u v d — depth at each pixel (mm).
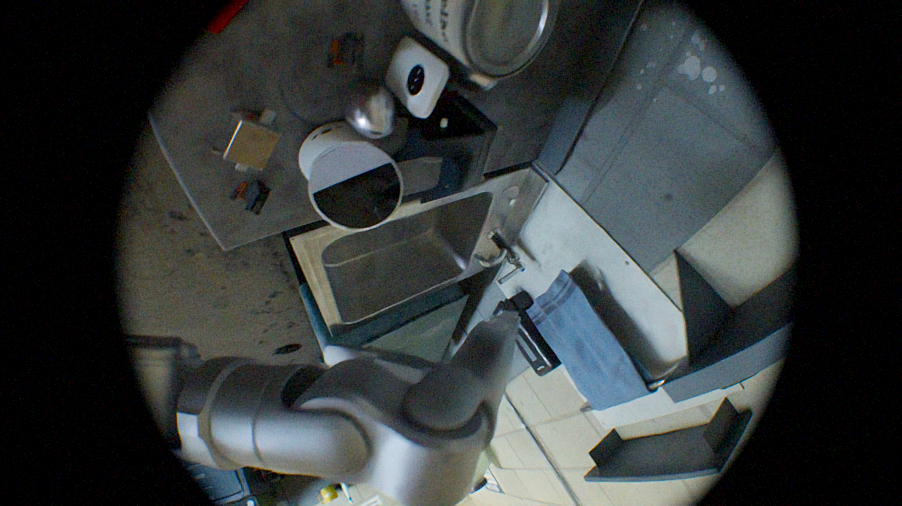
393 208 360
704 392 335
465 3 219
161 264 1239
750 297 418
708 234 451
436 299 1013
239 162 303
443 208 963
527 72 464
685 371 366
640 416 695
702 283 468
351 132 367
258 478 2693
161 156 926
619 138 525
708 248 458
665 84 424
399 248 1011
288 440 130
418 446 128
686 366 381
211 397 139
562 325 713
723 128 378
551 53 457
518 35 265
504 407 1412
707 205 437
